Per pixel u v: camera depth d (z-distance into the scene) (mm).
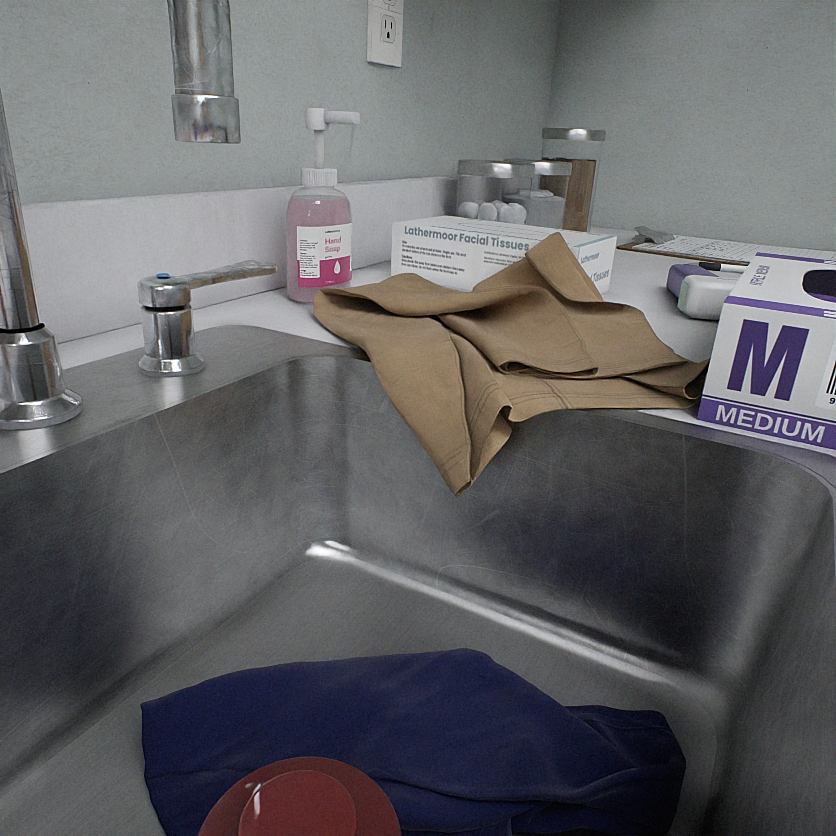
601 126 1294
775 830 232
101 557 378
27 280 353
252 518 485
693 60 1186
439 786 335
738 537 397
